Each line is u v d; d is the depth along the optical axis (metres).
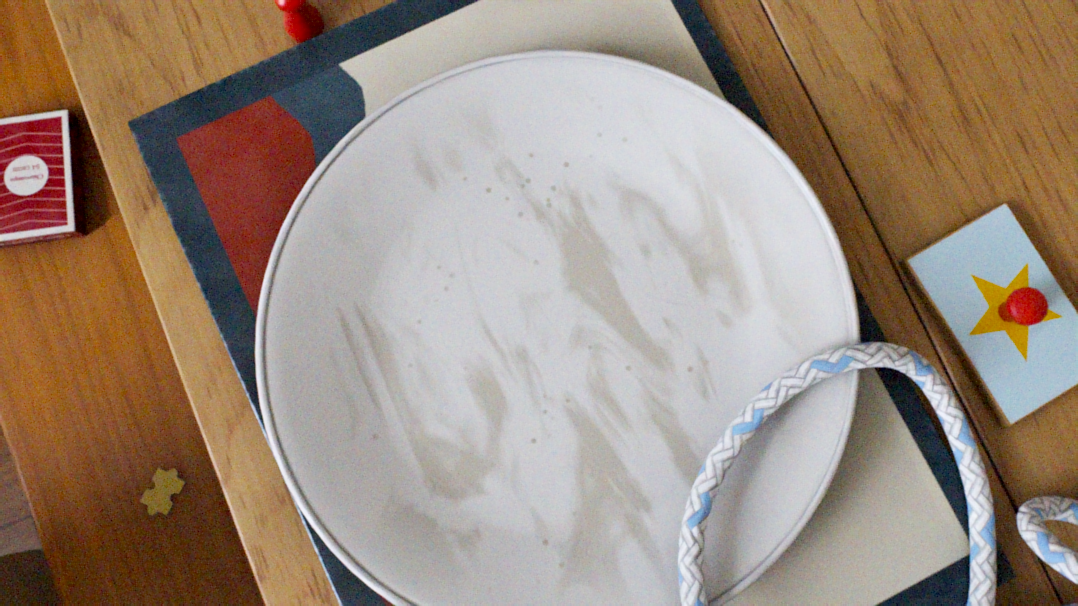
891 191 0.346
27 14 0.677
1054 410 0.333
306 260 0.316
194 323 0.334
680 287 0.327
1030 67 0.355
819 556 0.318
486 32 0.349
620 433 0.318
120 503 0.618
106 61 0.350
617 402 0.320
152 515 0.617
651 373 0.322
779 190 0.322
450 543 0.305
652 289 0.327
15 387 0.630
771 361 0.319
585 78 0.328
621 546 0.308
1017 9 0.359
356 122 0.342
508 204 0.331
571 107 0.330
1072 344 0.330
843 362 0.300
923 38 0.357
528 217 0.331
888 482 0.322
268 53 0.352
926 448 0.325
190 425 0.628
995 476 0.328
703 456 0.316
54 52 0.672
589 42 0.349
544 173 0.333
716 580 0.298
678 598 0.297
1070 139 0.350
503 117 0.329
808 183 0.320
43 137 0.643
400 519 0.305
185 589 0.609
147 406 0.630
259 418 0.323
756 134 0.323
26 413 0.628
